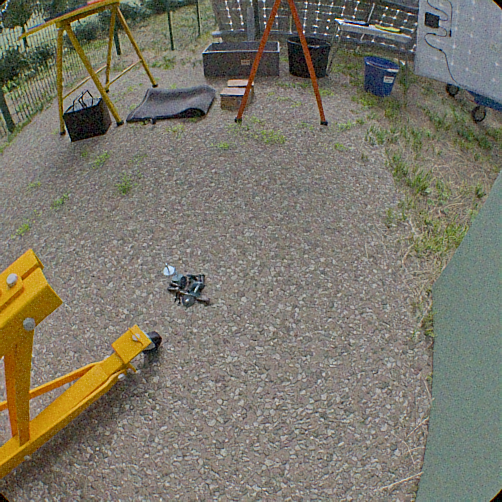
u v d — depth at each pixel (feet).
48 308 1.329
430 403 2.195
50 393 2.294
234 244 3.457
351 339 2.691
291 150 4.662
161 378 2.490
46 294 1.283
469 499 0.985
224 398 2.383
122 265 3.297
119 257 3.371
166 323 2.845
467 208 3.841
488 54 4.890
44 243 3.551
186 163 4.500
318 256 3.323
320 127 5.179
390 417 2.173
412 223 3.628
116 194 4.108
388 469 1.864
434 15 4.664
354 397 2.332
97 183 4.315
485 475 0.984
